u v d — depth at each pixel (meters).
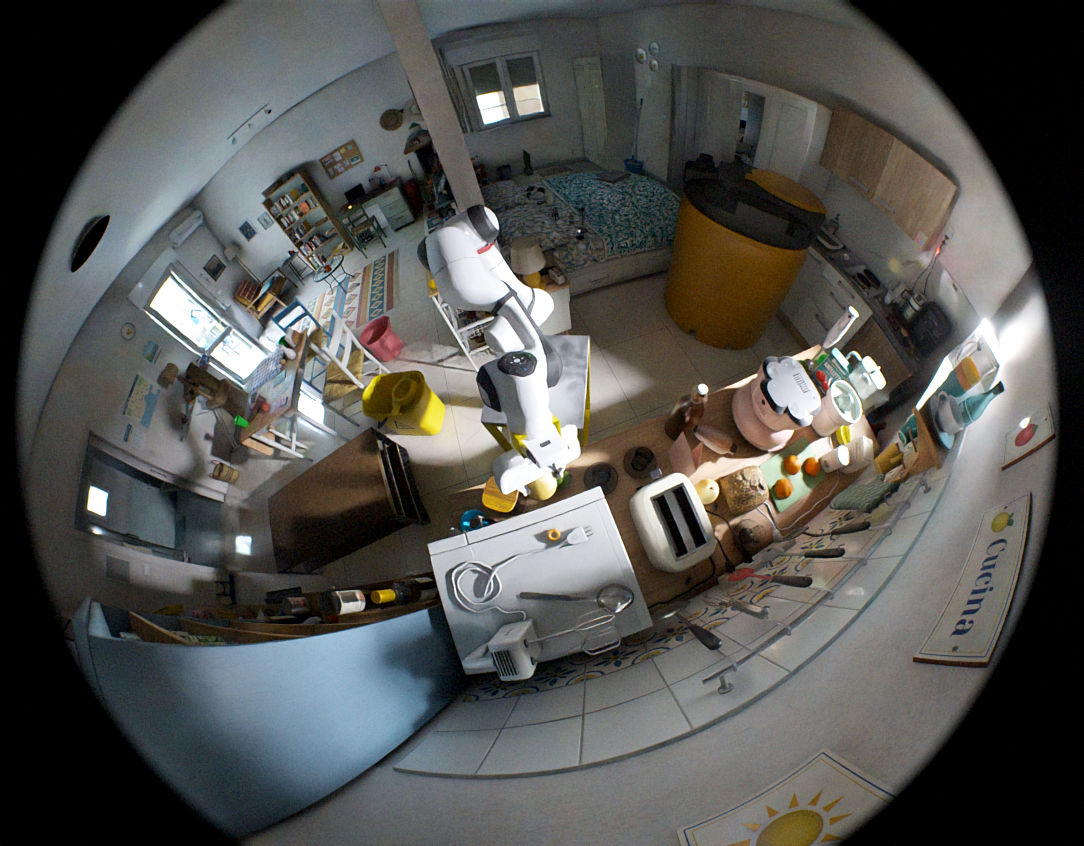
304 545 1.427
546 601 0.582
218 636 0.288
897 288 0.880
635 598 0.552
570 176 2.584
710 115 1.376
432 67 0.493
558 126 3.278
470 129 3.015
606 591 0.566
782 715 0.135
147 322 1.251
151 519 1.843
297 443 2.160
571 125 3.291
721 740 0.154
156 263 1.210
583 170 3.721
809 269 1.437
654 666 0.420
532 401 0.494
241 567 1.873
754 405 0.813
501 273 0.746
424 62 0.463
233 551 1.965
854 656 0.132
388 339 2.333
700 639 0.354
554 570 0.609
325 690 0.237
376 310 2.895
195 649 0.098
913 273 0.715
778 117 0.849
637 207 2.111
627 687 0.378
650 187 2.227
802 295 1.624
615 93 2.308
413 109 2.369
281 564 1.390
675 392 1.921
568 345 1.229
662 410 1.885
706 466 0.892
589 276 2.237
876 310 0.982
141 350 1.194
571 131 3.395
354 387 1.861
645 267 2.291
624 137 2.985
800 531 0.536
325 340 2.902
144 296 1.123
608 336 2.201
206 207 1.815
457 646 0.558
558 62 2.204
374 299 3.005
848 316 0.629
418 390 1.747
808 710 0.114
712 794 0.080
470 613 0.591
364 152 2.725
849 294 1.152
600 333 2.225
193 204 1.583
